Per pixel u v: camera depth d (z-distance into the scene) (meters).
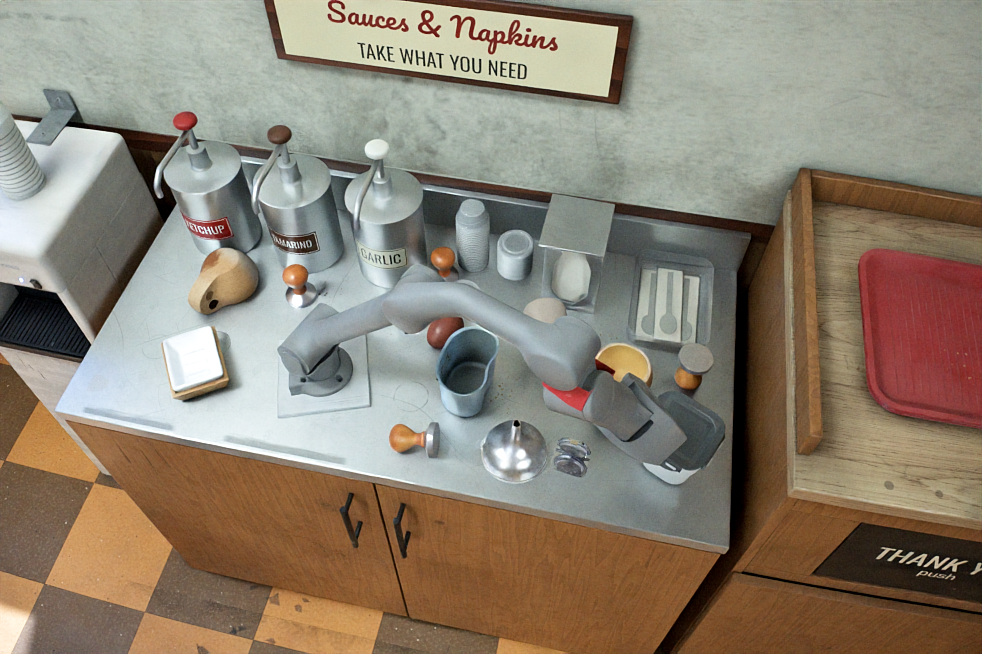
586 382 0.967
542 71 1.300
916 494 1.059
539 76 1.309
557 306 1.430
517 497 1.293
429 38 1.296
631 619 1.618
